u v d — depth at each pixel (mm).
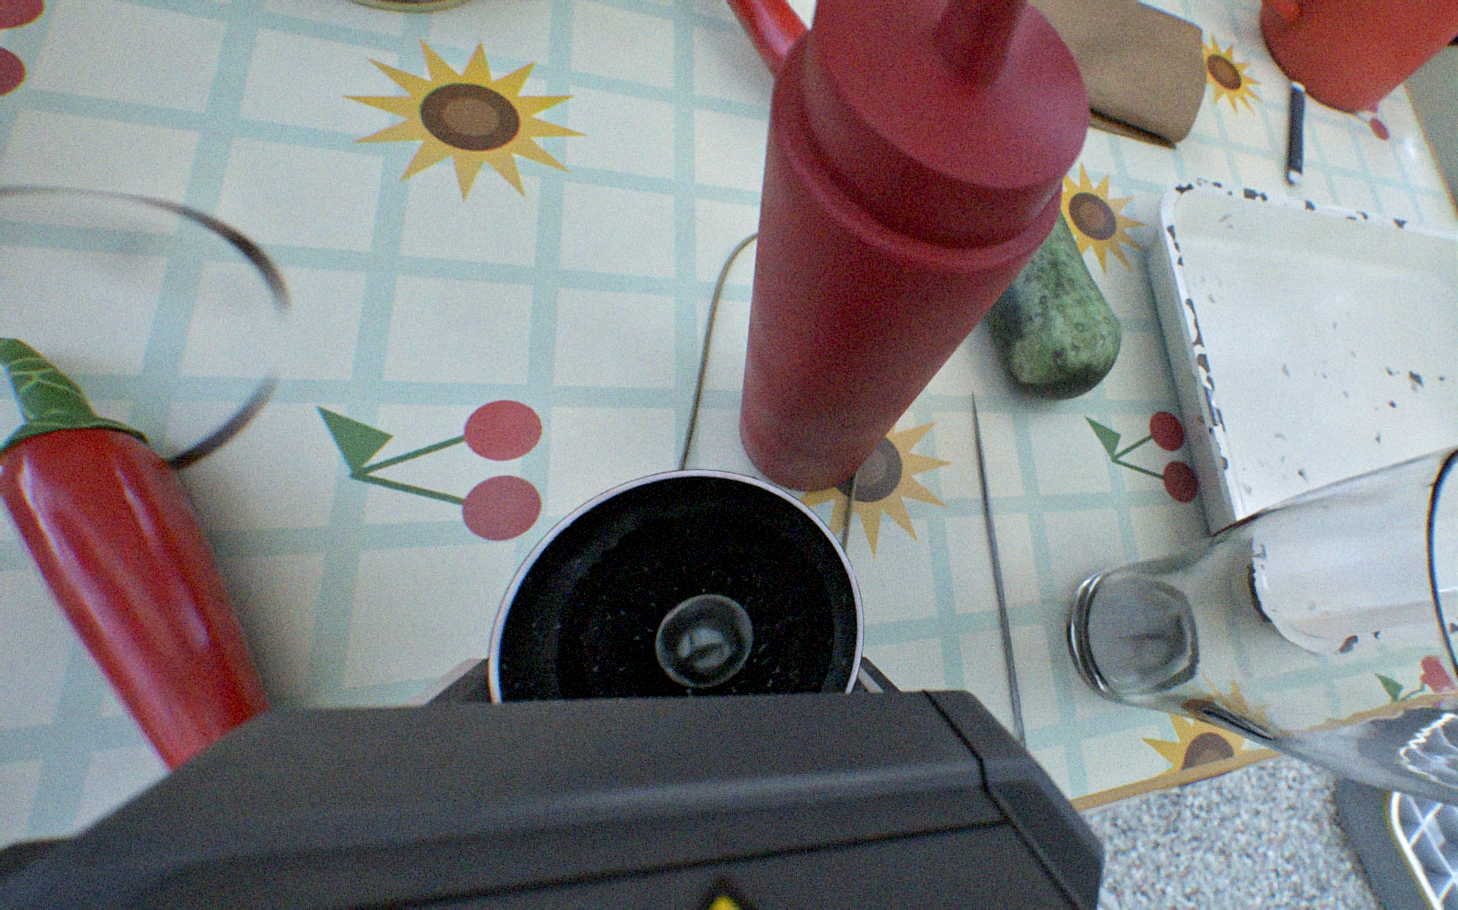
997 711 243
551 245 234
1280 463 338
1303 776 1173
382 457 196
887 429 189
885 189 88
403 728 67
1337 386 376
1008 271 106
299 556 181
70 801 152
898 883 58
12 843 60
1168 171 383
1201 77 373
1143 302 341
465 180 230
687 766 68
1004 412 286
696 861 57
